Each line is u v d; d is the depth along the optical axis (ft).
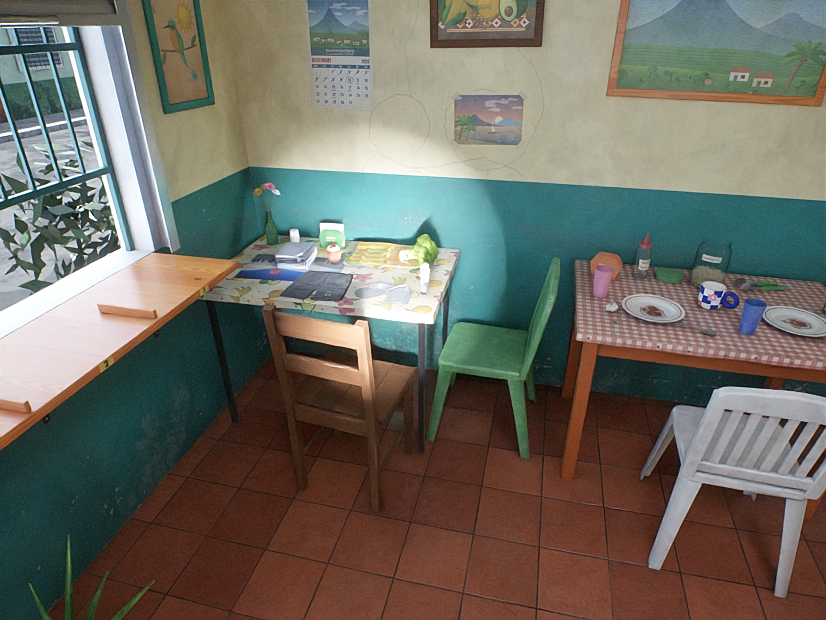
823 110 6.579
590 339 6.241
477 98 7.491
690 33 6.531
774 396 4.740
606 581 6.078
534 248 8.326
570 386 8.958
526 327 9.006
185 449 7.928
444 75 7.453
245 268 7.913
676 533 6.003
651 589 5.982
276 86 8.081
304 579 6.121
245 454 7.930
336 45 7.597
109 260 6.544
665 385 8.900
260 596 5.932
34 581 5.522
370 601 5.883
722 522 6.788
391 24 7.302
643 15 6.560
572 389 8.976
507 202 8.087
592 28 6.768
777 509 6.958
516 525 6.784
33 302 5.544
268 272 7.780
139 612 5.753
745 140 6.945
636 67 6.843
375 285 7.306
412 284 7.419
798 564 6.228
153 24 6.272
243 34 7.830
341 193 8.656
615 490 7.285
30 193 5.324
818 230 7.237
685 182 7.362
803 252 7.415
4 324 5.130
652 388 8.984
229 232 8.463
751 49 6.455
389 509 7.021
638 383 9.003
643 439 8.184
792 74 6.472
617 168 7.489
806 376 5.971
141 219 6.615
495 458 7.846
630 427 8.432
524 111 7.428
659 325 6.385
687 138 7.100
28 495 5.359
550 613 5.748
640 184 7.516
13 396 4.116
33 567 5.495
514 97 7.372
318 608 5.810
